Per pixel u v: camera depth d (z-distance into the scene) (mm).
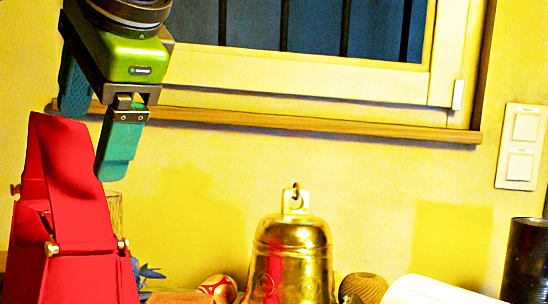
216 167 1108
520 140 1113
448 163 1127
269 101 1137
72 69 540
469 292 803
